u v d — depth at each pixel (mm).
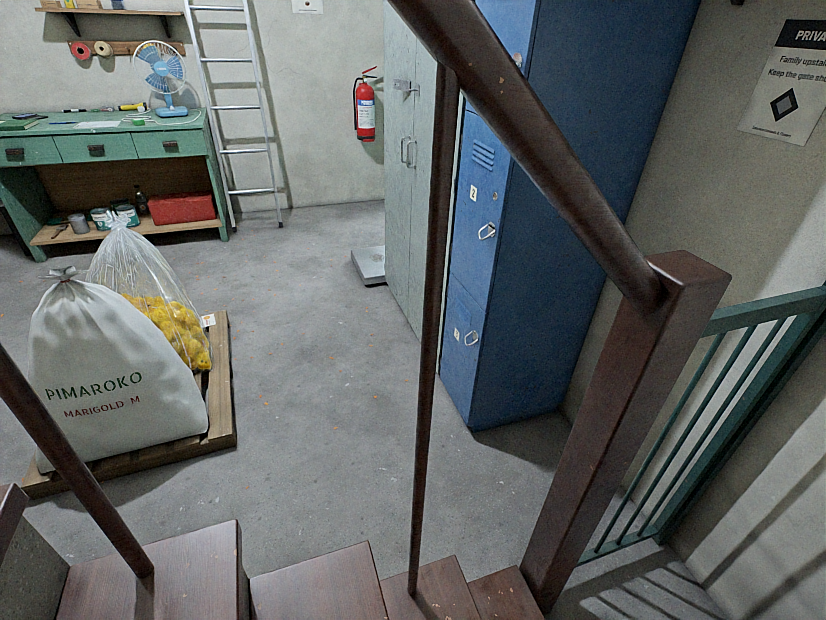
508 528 1410
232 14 2789
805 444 952
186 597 555
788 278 930
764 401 986
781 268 939
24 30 2521
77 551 1313
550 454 1654
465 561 1321
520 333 1460
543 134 382
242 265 2795
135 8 2623
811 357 913
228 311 2369
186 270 2722
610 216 467
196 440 1568
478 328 1419
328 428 1726
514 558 1333
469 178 1302
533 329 1470
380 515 1434
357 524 1407
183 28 2749
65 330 1270
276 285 2605
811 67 830
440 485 1532
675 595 1260
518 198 1147
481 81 340
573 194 431
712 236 1075
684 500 1226
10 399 371
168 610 543
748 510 1104
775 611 1080
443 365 1814
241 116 3130
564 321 1501
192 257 2865
